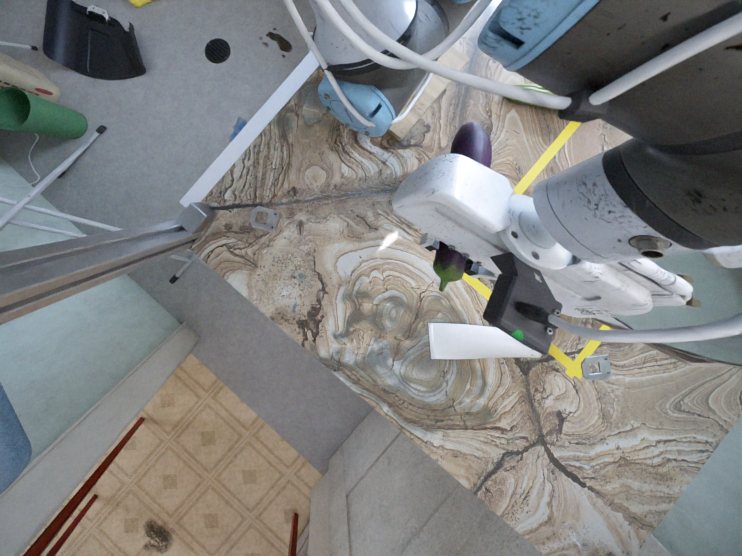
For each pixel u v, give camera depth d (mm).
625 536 396
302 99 422
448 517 729
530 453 401
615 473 400
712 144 86
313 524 1103
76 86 1323
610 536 396
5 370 718
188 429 1257
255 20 1338
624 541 396
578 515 398
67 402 756
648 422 403
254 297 410
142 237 305
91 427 736
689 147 92
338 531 952
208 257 412
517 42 100
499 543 625
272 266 412
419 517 792
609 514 398
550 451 401
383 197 416
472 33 427
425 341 407
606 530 397
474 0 227
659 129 92
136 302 1194
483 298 410
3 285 161
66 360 834
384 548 807
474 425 402
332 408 1262
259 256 412
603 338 109
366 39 174
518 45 98
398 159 419
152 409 1260
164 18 1338
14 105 1123
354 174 418
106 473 1248
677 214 105
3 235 1008
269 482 1248
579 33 82
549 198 152
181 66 1328
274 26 1337
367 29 117
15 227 1068
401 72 204
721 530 487
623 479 400
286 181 417
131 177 1305
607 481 400
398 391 404
